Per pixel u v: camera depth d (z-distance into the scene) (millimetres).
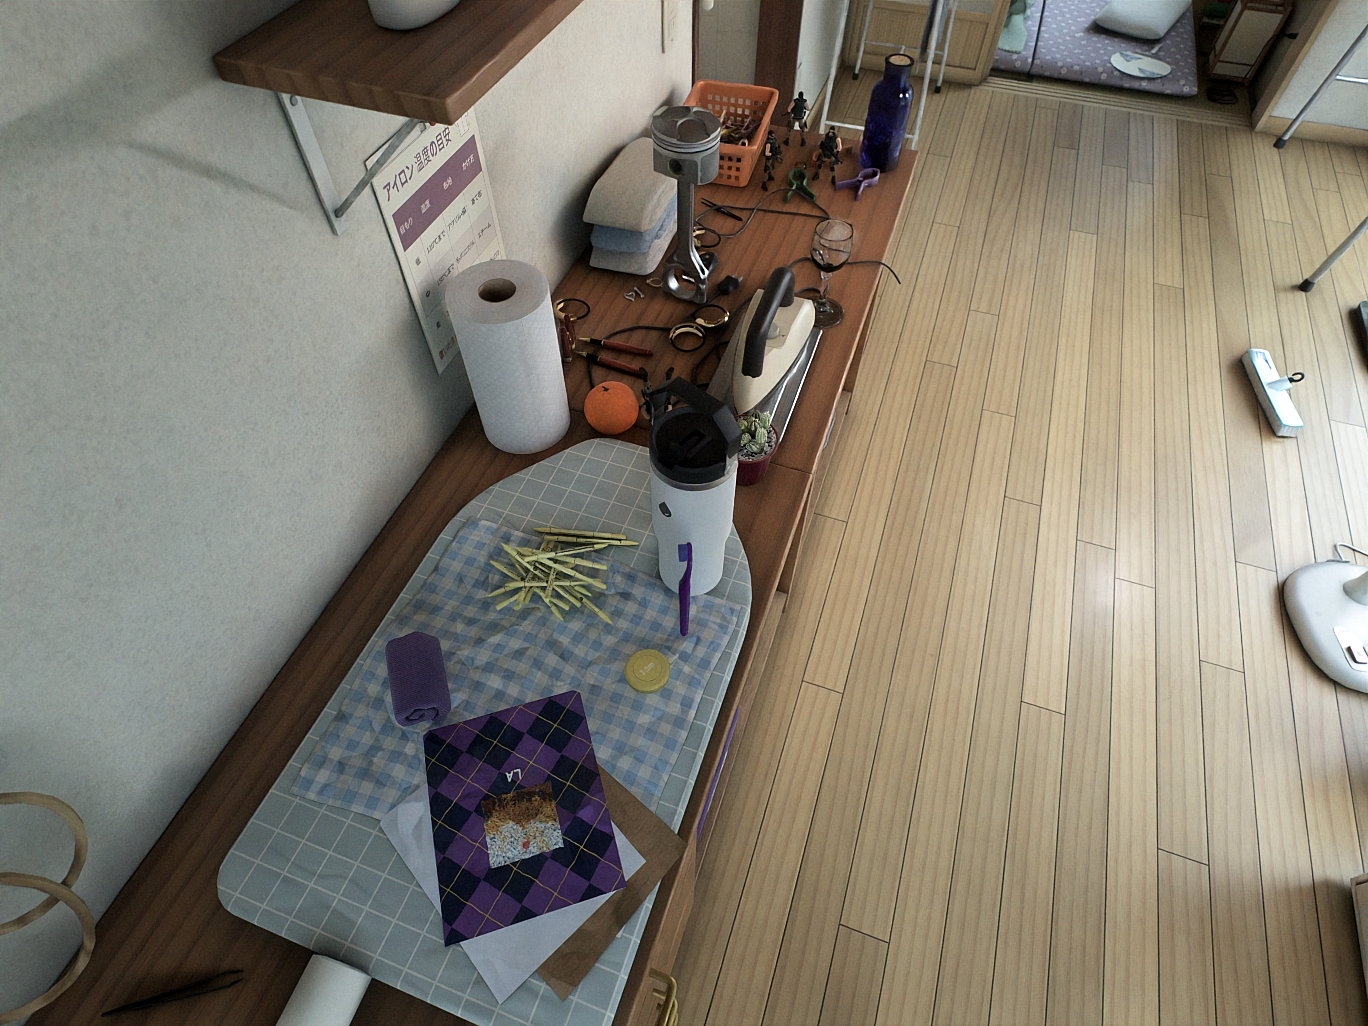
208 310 673
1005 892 1441
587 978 685
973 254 2607
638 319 1263
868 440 2109
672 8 1447
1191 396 2208
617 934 704
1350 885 1449
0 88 486
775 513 1028
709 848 1486
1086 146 3019
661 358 1207
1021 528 1934
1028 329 2380
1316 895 1439
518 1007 672
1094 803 1536
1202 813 1525
